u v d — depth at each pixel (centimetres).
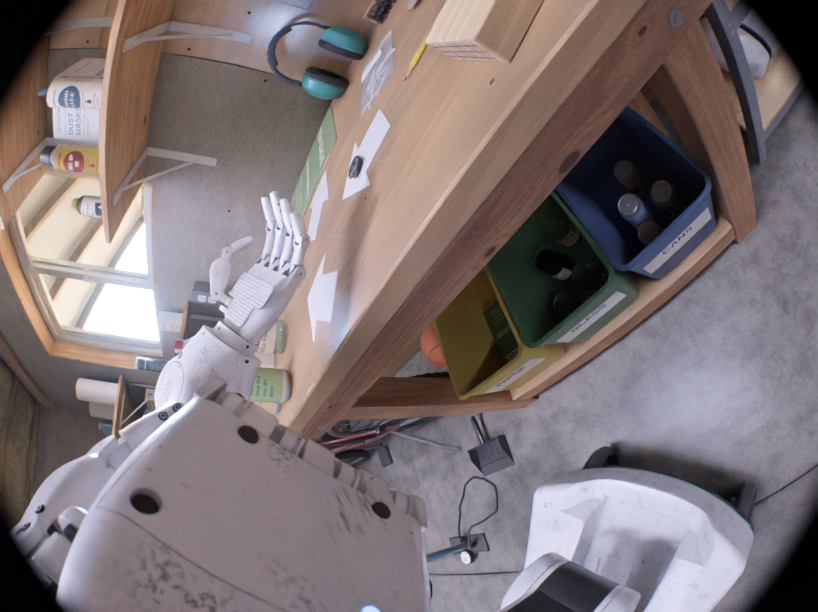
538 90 19.1
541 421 112.9
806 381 38.9
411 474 176.1
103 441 7.5
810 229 39.2
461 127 24.6
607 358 94.8
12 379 99.7
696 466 62.5
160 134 62.1
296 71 62.1
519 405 115.1
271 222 37.4
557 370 93.9
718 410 60.9
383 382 86.5
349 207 44.4
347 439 134.3
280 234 36.8
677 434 70.1
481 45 18.7
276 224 37.1
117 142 44.1
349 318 38.8
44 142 44.1
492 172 24.6
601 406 93.8
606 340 84.0
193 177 75.5
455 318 114.9
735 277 61.0
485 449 133.3
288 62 59.8
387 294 34.2
